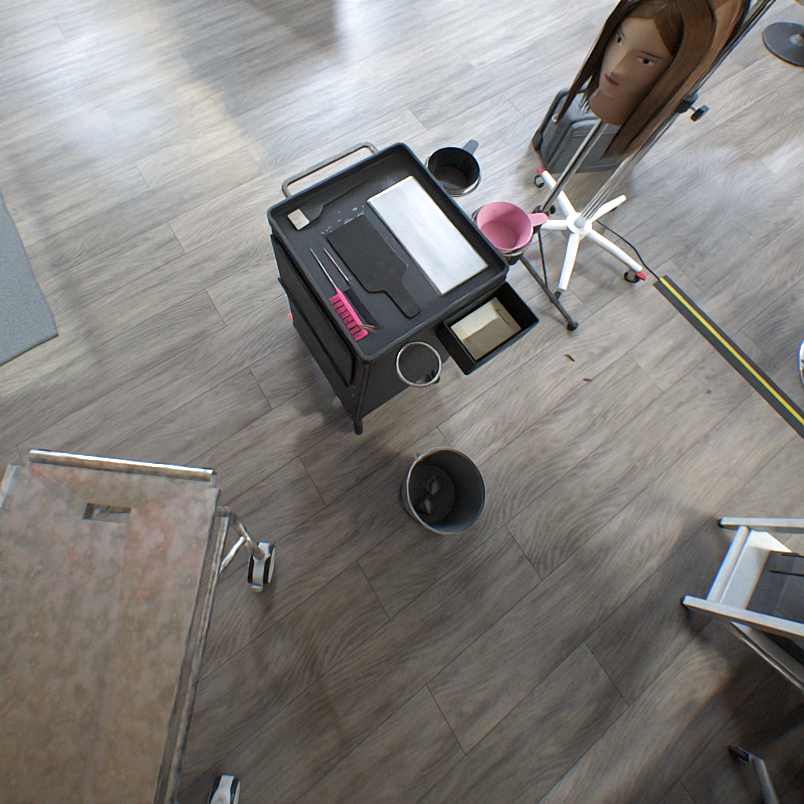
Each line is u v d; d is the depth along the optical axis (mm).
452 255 1086
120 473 801
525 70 2523
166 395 1741
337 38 2579
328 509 1599
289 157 2224
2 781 636
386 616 1477
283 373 1790
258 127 2295
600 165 2205
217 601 1479
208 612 1242
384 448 1688
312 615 1472
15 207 2059
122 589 732
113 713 669
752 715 1404
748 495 1662
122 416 1705
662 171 2263
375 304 1032
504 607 1498
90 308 1874
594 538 1589
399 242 1100
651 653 1460
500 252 1154
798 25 2729
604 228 2115
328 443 1689
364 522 1586
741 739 1380
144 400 1731
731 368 1858
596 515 1619
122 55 2471
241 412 1724
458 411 1752
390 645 1446
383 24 2640
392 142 2284
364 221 1117
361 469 1656
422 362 1379
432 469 1660
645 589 1531
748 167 2291
